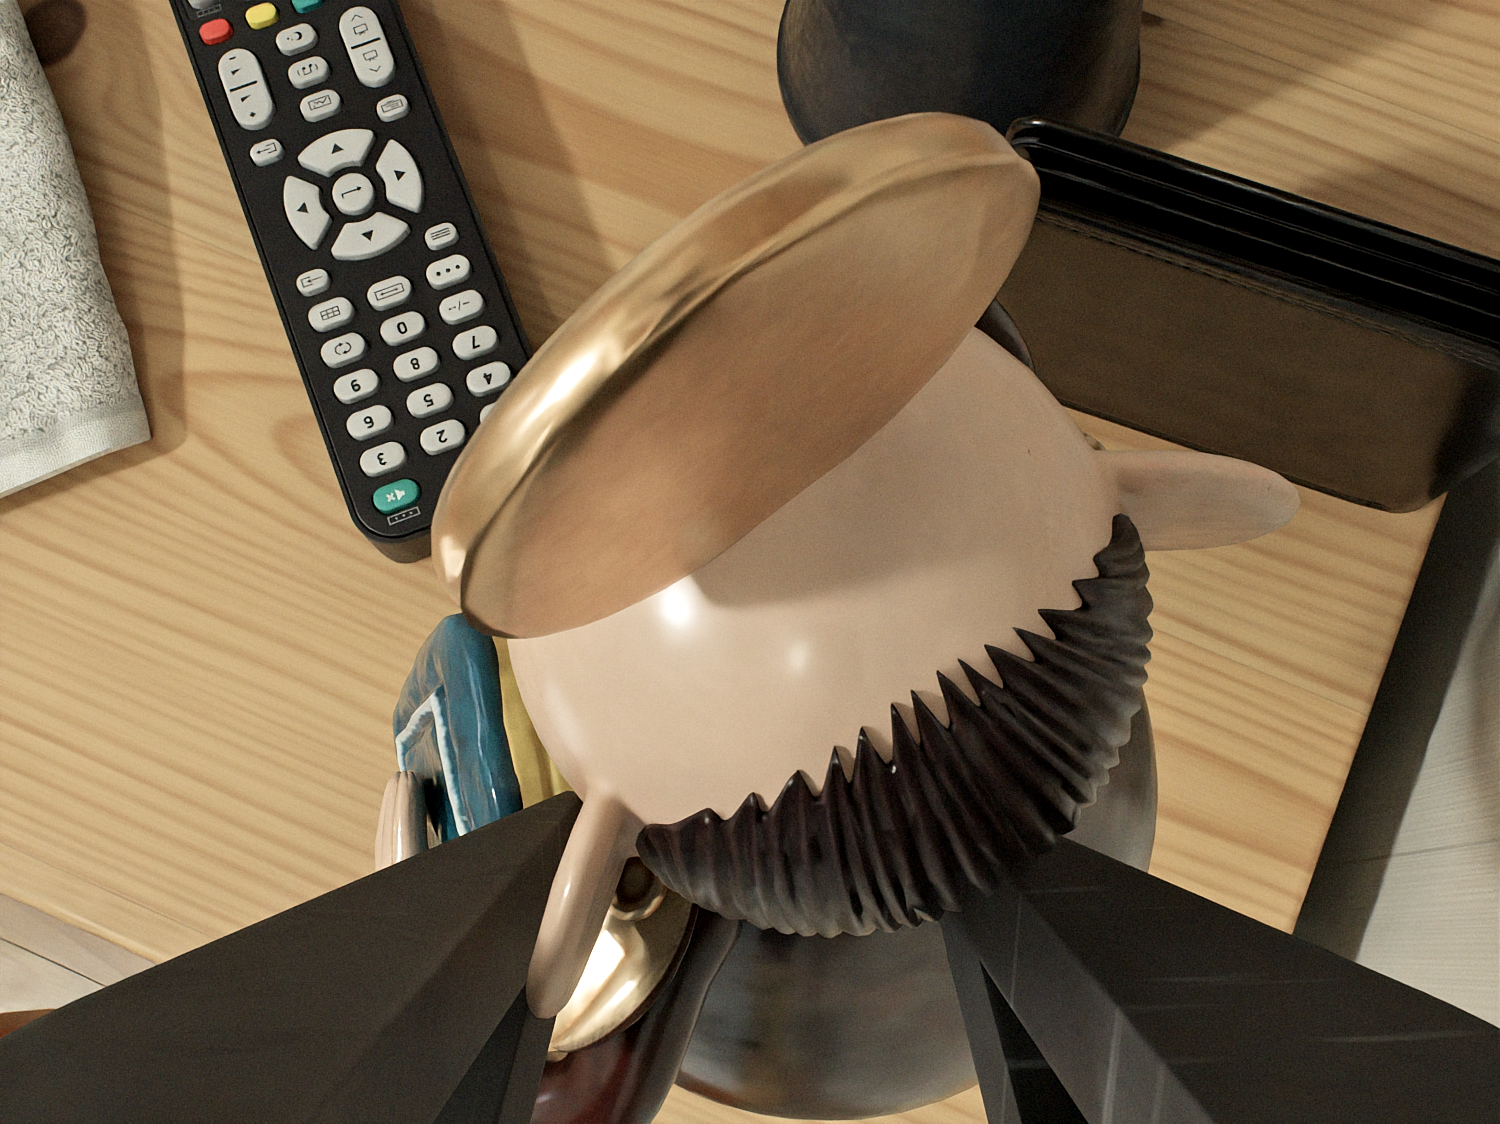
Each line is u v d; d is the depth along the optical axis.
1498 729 0.346
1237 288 0.296
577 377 0.064
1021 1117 0.117
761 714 0.094
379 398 0.359
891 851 0.098
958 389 0.099
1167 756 0.361
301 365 0.361
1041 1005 0.110
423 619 0.369
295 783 0.362
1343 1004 0.092
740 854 0.099
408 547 0.356
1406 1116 0.078
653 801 0.100
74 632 0.369
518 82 0.397
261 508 0.375
